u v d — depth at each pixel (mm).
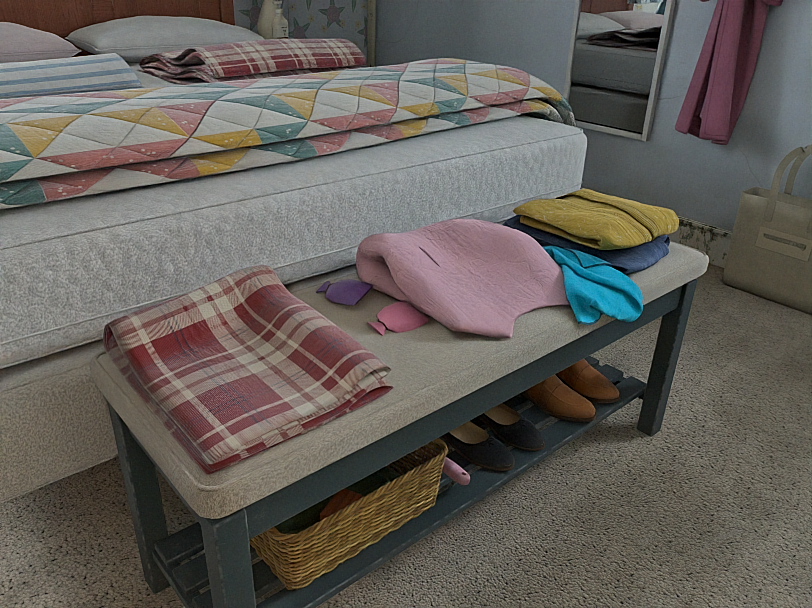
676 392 1737
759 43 2182
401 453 945
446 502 1186
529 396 1469
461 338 996
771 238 2191
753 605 1145
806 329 2081
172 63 2098
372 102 1394
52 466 1058
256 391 828
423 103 1466
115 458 1434
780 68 2190
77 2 2611
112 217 1006
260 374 864
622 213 1290
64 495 1329
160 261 1052
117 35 2340
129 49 2354
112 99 1247
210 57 1889
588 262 1229
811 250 2108
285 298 985
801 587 1182
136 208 1037
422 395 890
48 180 1003
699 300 2246
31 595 1115
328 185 1231
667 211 1318
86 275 982
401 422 876
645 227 1272
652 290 1241
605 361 1867
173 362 885
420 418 945
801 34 2116
